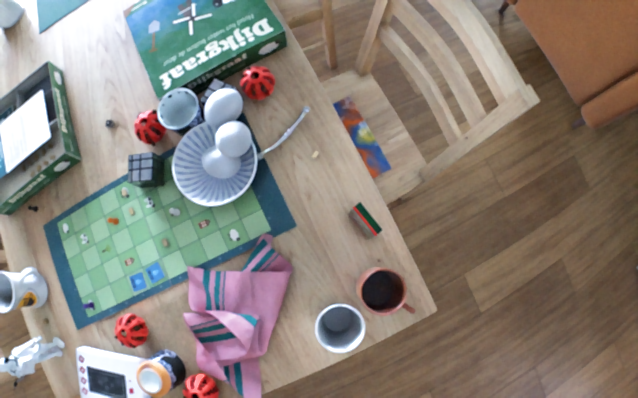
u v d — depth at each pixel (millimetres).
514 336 1354
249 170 680
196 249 683
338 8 1598
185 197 699
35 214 701
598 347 1326
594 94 1220
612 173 1458
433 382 1334
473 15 543
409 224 1436
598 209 1431
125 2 786
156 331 657
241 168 692
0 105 696
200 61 679
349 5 1600
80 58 762
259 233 687
